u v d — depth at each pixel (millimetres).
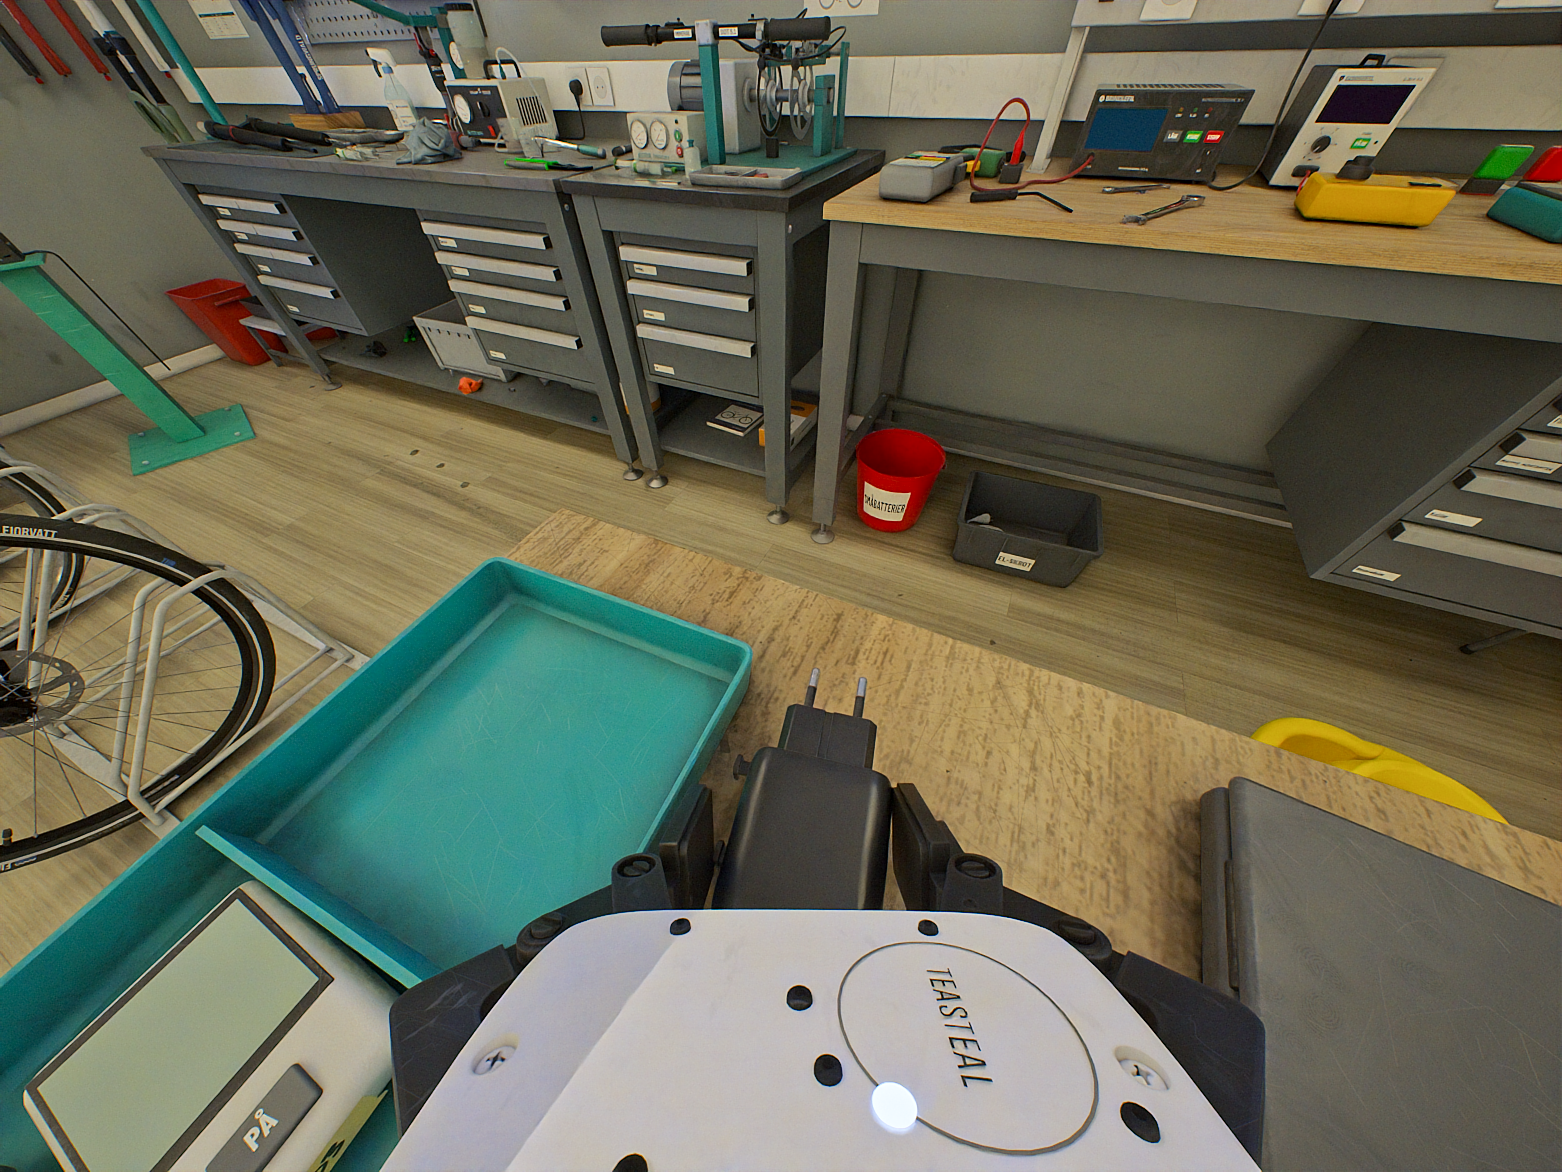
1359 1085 125
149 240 2366
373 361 2255
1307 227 762
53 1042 150
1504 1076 125
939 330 1671
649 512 1738
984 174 1071
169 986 143
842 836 143
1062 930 97
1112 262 832
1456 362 909
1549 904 150
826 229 1403
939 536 1627
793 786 153
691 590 276
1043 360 1600
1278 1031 132
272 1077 130
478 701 227
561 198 1220
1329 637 1329
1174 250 790
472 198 1317
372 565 1583
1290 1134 119
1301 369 1346
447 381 2104
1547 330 686
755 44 1363
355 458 2005
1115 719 220
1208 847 176
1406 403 987
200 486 1893
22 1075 145
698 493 1807
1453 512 897
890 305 1682
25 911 953
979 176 1081
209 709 1243
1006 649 1321
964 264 924
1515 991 136
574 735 215
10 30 1913
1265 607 1402
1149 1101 54
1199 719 1177
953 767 207
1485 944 143
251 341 2571
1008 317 1558
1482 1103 122
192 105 2353
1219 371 1425
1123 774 203
